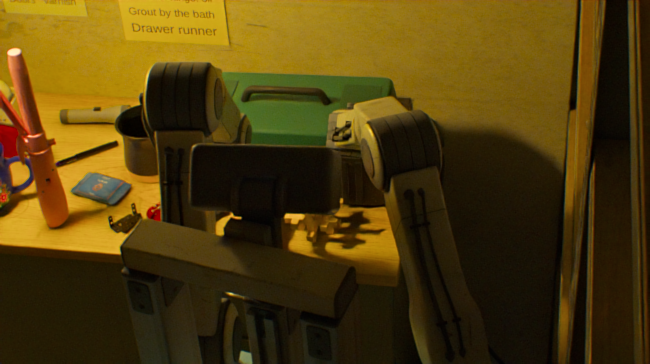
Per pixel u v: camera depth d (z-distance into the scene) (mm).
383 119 1517
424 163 1501
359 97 2168
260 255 1214
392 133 1496
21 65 1973
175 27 2360
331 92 2189
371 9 2259
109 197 2220
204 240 1237
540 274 2601
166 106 1495
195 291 1555
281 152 1242
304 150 1240
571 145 2190
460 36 2262
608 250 952
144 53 2417
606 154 1045
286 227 2151
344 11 2272
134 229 1256
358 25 2286
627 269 934
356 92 2181
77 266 2192
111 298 2242
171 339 1307
